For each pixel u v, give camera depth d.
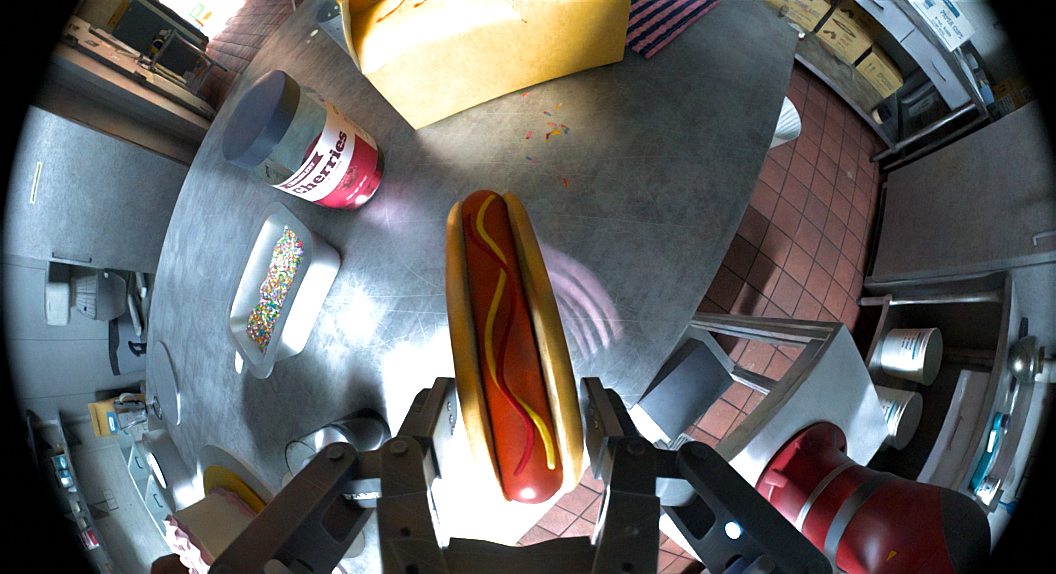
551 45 0.225
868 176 1.017
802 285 1.045
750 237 1.090
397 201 0.285
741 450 0.319
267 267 0.258
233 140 0.145
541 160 0.272
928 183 0.574
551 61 0.247
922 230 0.600
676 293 0.250
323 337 0.283
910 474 0.482
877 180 1.005
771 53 0.255
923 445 0.495
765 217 1.090
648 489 0.060
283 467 0.280
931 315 0.616
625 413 0.098
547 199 0.269
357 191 0.261
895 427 0.505
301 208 0.301
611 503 0.053
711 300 1.094
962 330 0.438
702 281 0.248
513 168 0.274
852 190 1.030
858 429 0.288
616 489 0.061
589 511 1.066
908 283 0.676
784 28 0.255
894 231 0.786
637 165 0.263
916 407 0.507
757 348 1.051
